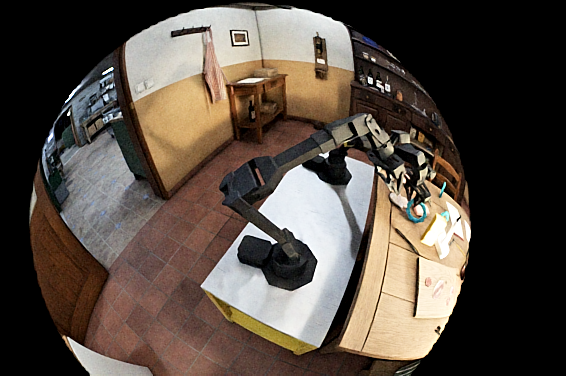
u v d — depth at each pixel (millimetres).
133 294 1298
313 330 586
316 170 1090
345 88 2057
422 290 396
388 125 1742
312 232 840
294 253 604
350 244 781
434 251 481
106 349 962
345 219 866
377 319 402
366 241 1134
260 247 755
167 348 1040
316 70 1940
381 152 383
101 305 1220
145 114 1301
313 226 859
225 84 1949
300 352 818
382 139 355
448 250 433
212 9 907
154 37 819
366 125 348
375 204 656
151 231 1682
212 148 2250
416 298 397
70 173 3136
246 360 988
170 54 1131
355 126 351
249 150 2349
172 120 1584
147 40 788
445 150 1261
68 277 939
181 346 1054
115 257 1528
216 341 1077
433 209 602
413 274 455
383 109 1633
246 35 1705
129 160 1992
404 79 1243
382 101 1561
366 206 903
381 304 426
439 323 292
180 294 1295
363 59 1475
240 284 725
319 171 1082
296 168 1127
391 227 578
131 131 1373
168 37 948
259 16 1509
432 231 450
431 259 466
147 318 1177
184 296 1285
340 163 1004
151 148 1517
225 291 711
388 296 435
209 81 1634
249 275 745
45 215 685
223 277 748
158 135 1524
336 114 2456
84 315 1052
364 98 1686
